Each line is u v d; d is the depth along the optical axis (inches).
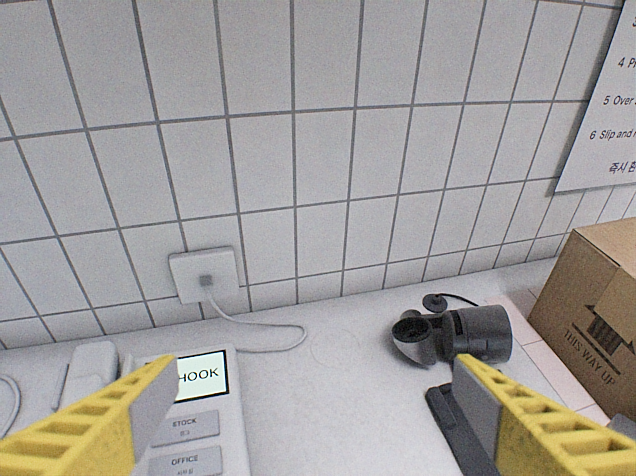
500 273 21.95
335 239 17.90
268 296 18.96
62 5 10.04
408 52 13.56
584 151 18.53
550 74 15.57
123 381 4.07
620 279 13.49
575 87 16.29
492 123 16.32
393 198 17.36
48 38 10.41
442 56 13.97
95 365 13.30
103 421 3.24
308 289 19.39
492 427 3.78
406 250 19.57
